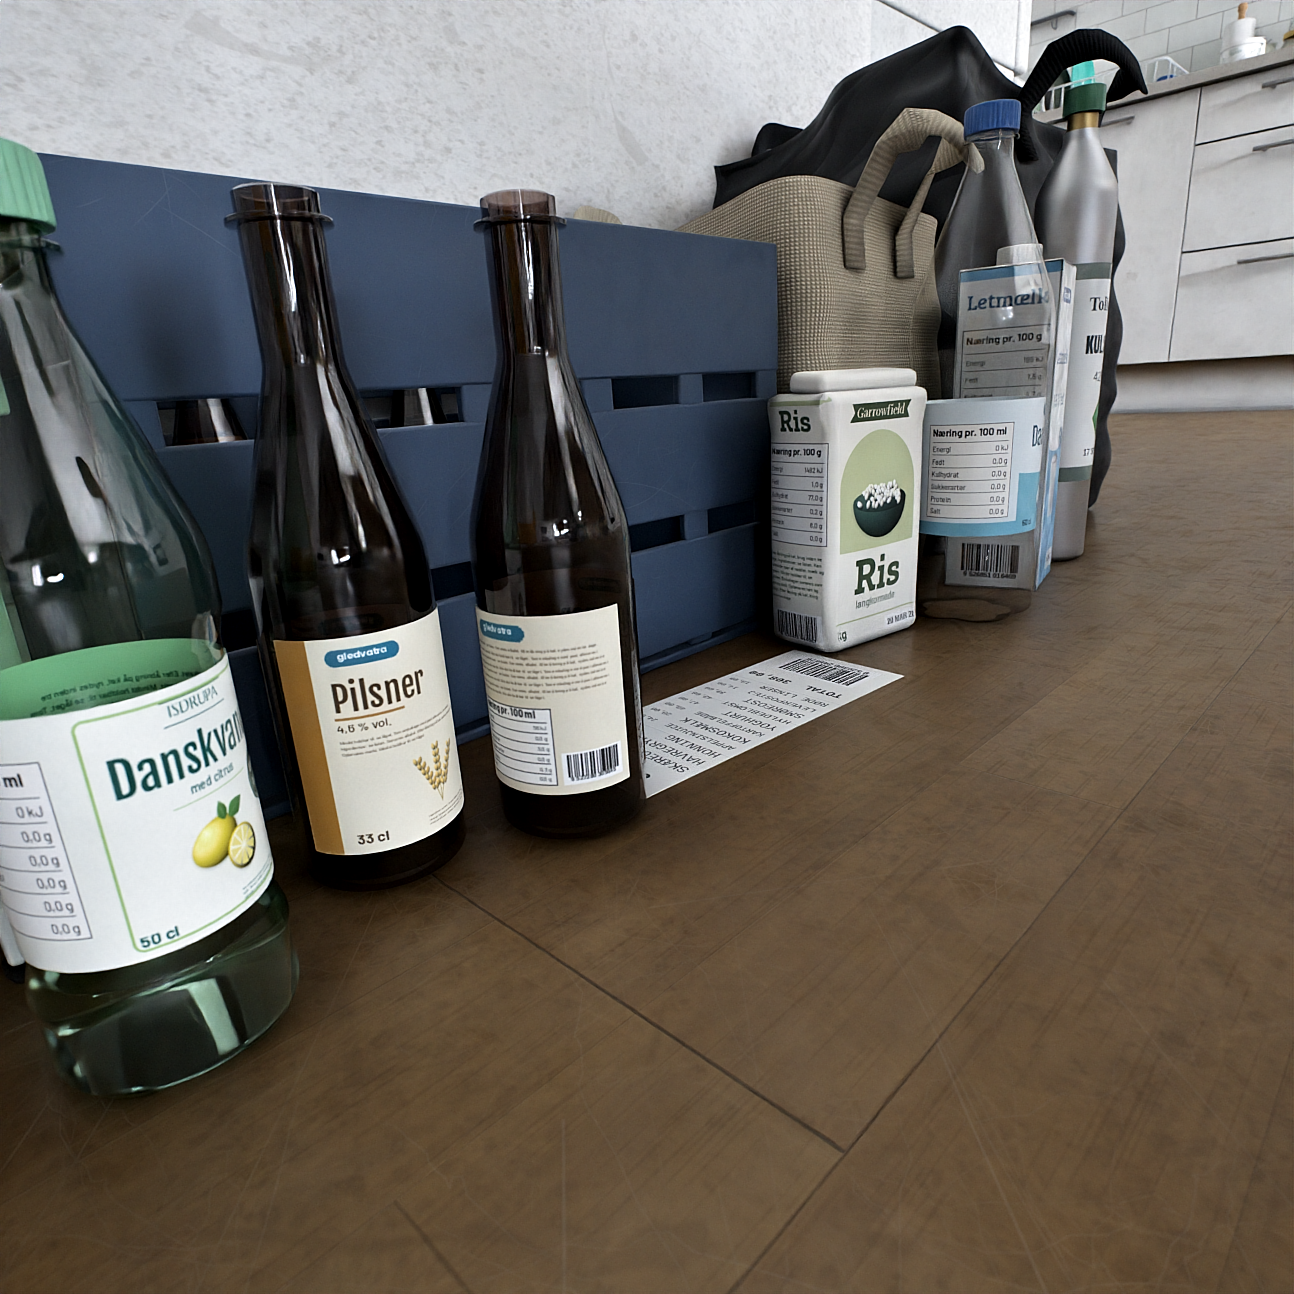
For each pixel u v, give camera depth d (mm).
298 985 250
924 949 249
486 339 387
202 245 298
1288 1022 213
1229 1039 209
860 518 502
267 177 610
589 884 292
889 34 1210
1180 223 2372
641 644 498
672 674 501
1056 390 601
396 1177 186
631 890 287
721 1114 197
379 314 349
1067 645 508
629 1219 173
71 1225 180
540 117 764
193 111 570
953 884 279
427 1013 235
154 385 295
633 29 822
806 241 547
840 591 508
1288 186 2191
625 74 825
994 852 296
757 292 519
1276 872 275
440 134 699
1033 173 714
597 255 425
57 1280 168
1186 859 285
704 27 888
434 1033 228
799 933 260
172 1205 183
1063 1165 179
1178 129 2322
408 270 355
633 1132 194
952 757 371
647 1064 213
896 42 1226
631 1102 202
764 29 953
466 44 702
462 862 311
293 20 605
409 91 674
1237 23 2516
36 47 507
